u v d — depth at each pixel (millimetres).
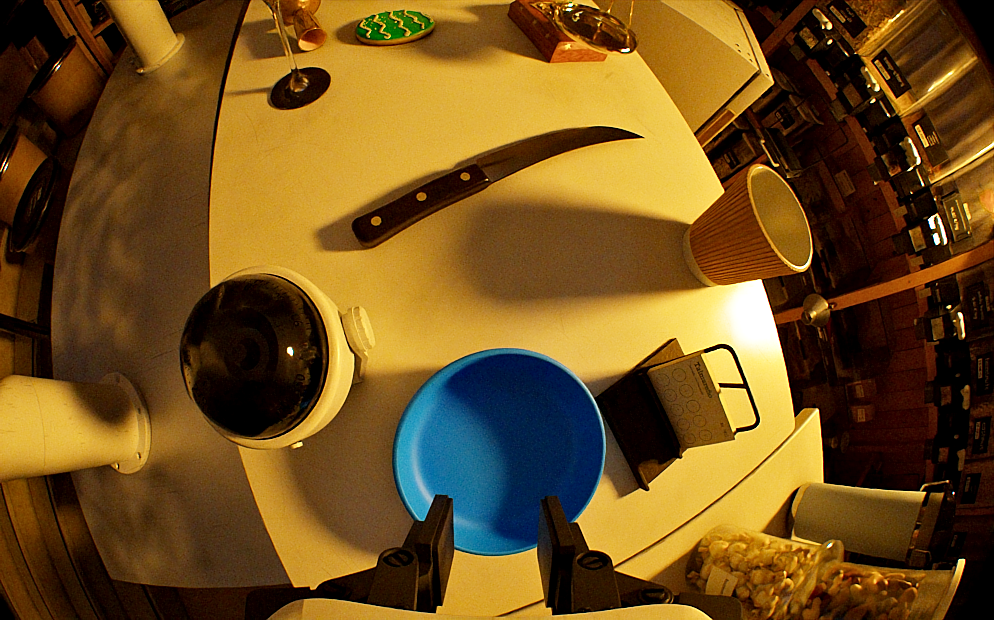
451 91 309
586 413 233
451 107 304
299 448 221
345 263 256
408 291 260
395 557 84
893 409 740
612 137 319
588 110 335
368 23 303
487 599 217
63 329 228
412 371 248
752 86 496
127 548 193
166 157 309
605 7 500
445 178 266
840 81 477
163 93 325
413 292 261
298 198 260
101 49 500
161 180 302
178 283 287
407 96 300
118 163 290
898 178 408
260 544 249
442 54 321
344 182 270
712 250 267
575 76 346
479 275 272
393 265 262
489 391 247
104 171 282
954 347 294
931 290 374
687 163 347
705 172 351
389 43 309
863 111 437
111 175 284
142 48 271
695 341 296
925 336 385
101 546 175
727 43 444
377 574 72
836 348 877
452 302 264
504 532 221
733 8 557
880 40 258
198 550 227
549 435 248
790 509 270
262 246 246
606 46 266
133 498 218
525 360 228
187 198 306
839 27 354
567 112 328
